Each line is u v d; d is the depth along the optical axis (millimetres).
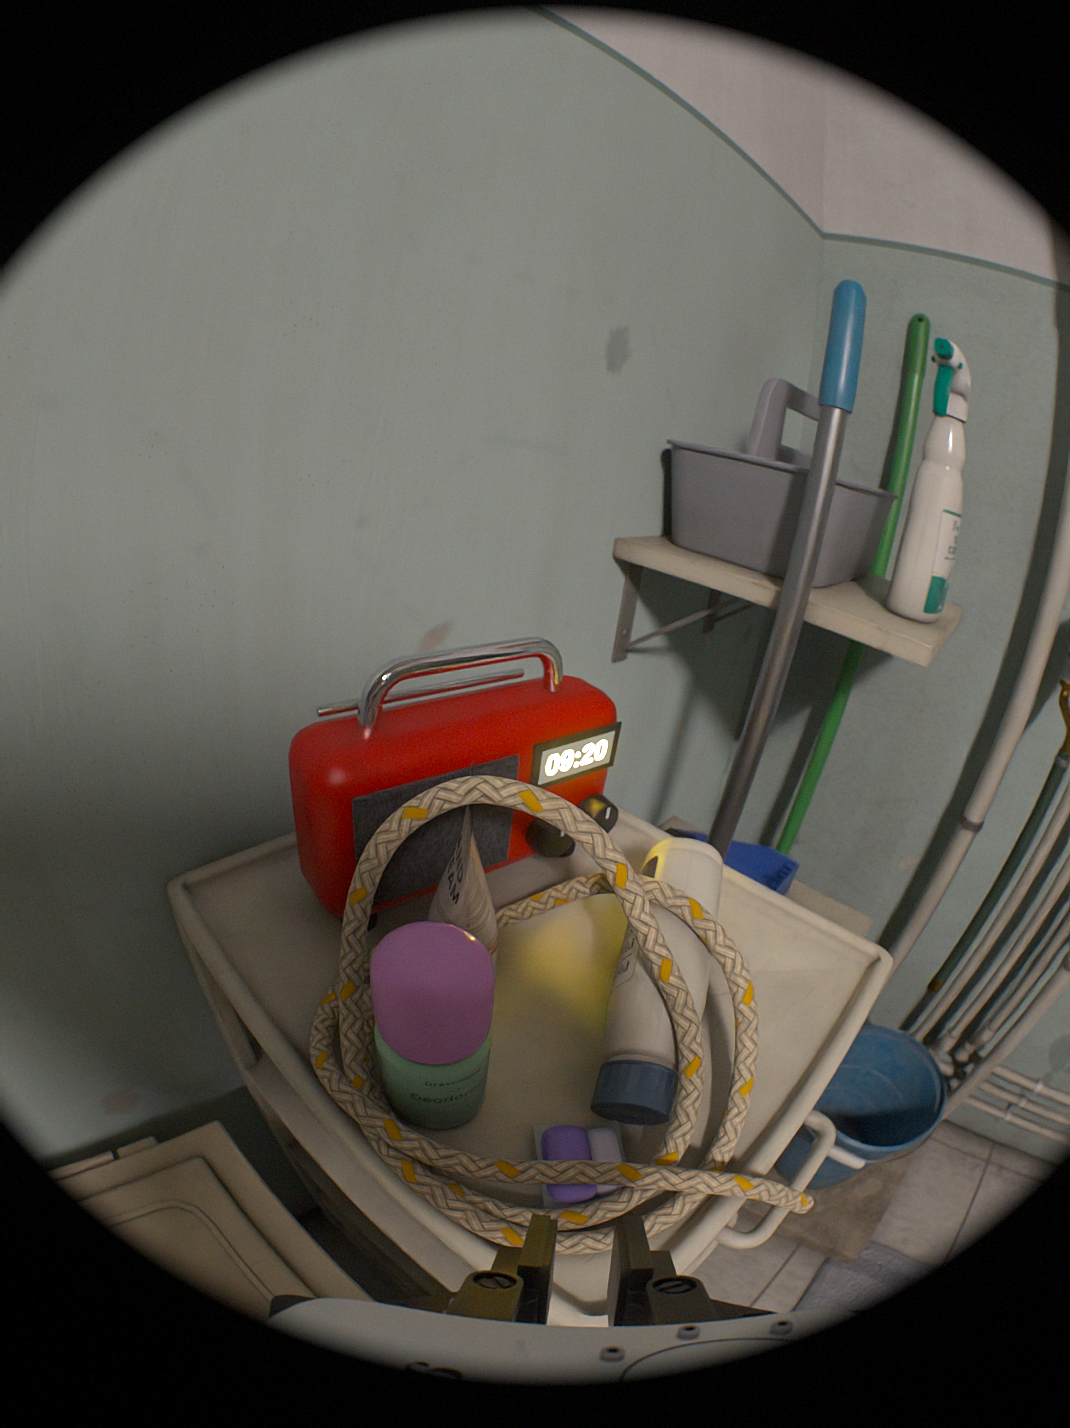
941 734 775
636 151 384
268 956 303
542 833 366
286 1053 239
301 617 369
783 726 952
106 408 226
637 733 751
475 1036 202
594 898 391
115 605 273
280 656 368
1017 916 716
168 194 185
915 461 709
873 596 532
